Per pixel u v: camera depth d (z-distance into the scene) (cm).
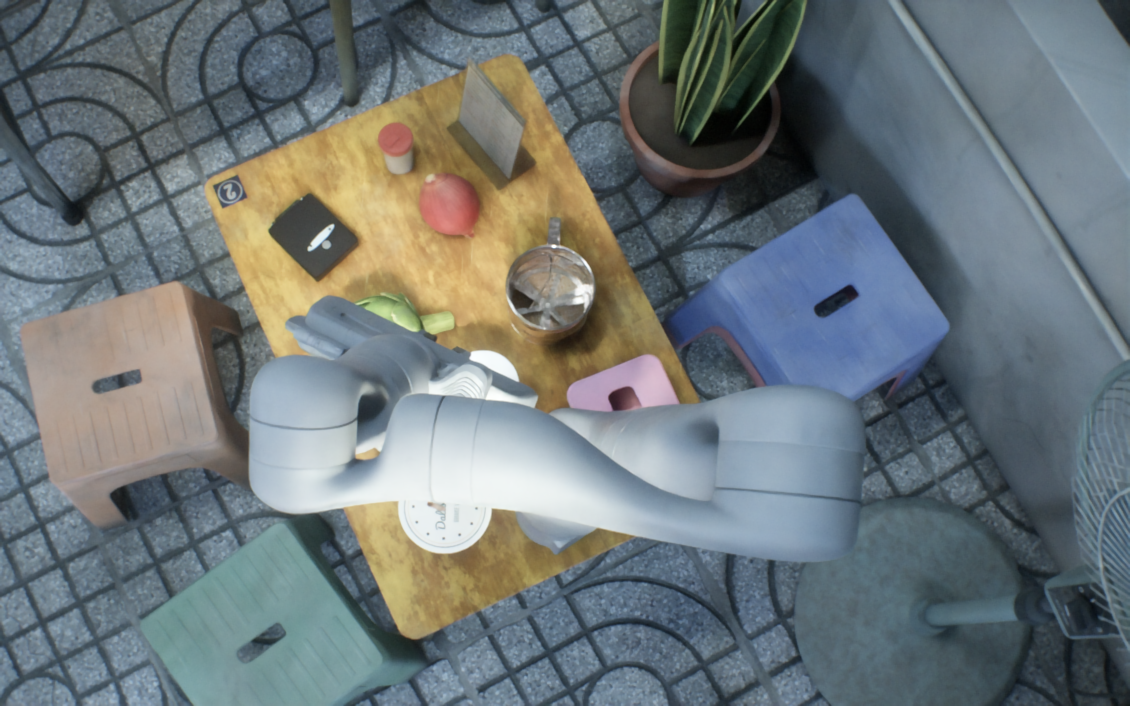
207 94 212.2
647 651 192.7
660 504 78.1
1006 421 190.5
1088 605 126.9
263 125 211.1
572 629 193.2
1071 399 168.9
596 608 194.1
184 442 170.0
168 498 195.8
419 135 158.1
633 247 208.1
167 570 193.2
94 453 169.1
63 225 205.8
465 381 96.7
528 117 159.1
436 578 145.2
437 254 154.4
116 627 190.8
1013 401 185.3
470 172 157.1
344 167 156.7
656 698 191.1
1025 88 144.2
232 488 196.6
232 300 203.7
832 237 175.1
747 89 184.1
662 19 173.9
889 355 171.4
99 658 189.6
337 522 195.9
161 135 210.1
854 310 172.8
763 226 209.7
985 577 193.3
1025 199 153.1
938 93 163.0
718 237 209.0
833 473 76.0
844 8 174.8
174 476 196.7
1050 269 158.3
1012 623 192.1
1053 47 137.6
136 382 200.0
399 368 93.8
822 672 190.1
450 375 97.0
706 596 195.0
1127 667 190.2
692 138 190.5
